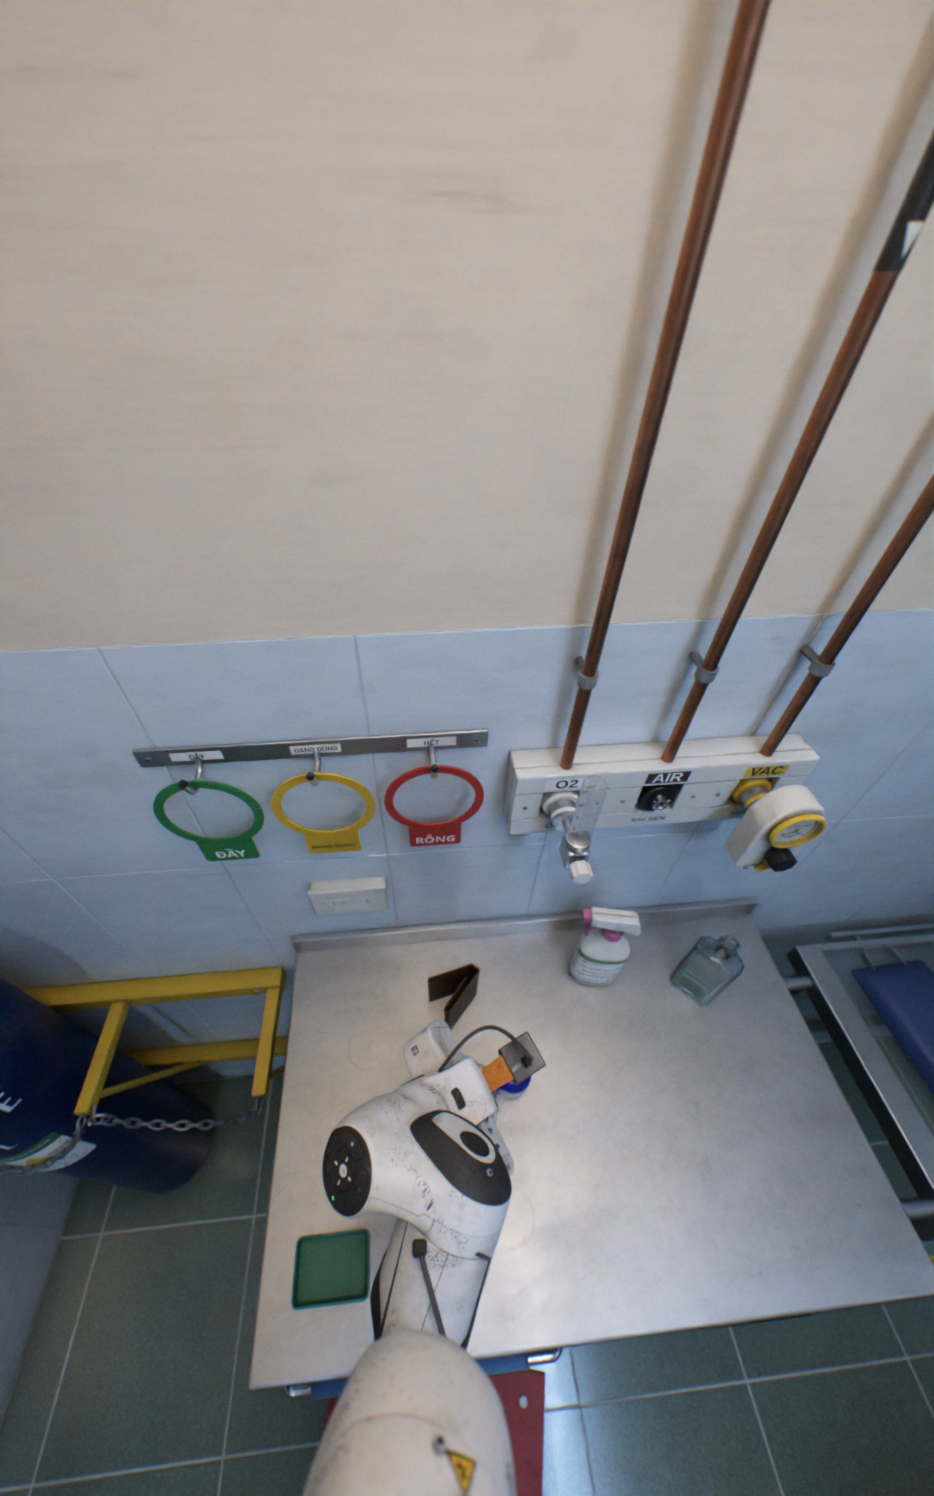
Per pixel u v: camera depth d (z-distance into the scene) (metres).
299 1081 0.855
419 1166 0.486
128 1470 1.124
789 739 0.678
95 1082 0.933
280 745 0.615
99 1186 1.452
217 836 0.740
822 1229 0.732
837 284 0.357
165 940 0.950
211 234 0.314
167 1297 1.304
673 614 0.539
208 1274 1.332
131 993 1.033
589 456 0.422
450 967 0.986
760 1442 1.153
